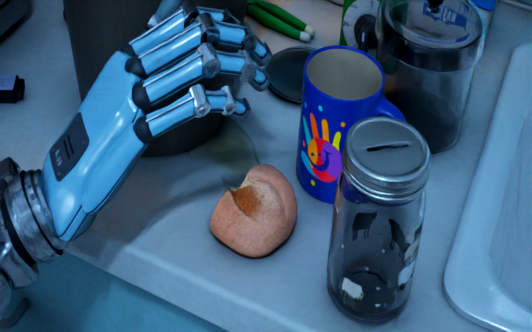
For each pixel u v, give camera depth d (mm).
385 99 804
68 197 665
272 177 788
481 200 840
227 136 896
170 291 778
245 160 871
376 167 656
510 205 922
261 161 873
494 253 841
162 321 839
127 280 798
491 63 1031
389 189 650
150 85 649
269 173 790
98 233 788
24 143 866
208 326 811
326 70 845
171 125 645
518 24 1099
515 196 958
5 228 671
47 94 925
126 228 793
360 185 660
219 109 658
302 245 794
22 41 992
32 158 851
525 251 992
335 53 838
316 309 741
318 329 726
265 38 1033
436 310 750
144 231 792
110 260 796
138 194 826
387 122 697
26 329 954
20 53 975
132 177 842
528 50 1039
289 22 1049
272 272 767
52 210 671
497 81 1005
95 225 792
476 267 776
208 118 866
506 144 906
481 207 833
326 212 827
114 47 797
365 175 653
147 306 839
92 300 874
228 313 756
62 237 677
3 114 896
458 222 831
